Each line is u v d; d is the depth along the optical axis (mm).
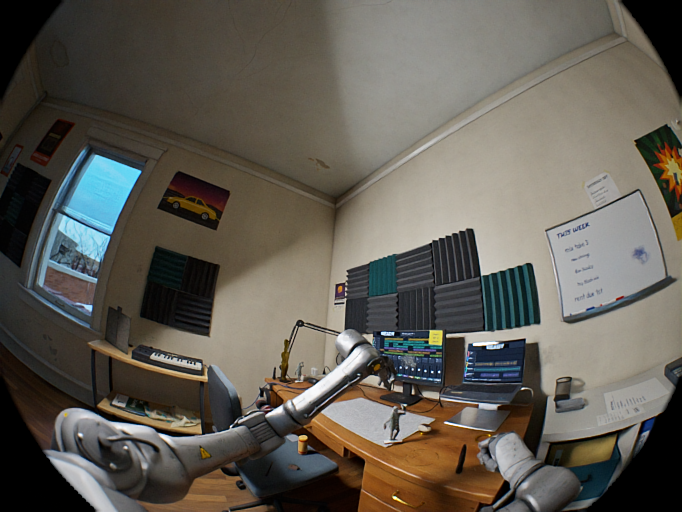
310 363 1790
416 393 1023
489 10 509
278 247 1996
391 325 1354
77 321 599
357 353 437
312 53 1041
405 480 291
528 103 833
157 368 759
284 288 1903
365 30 869
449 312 1035
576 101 510
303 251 2154
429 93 1250
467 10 575
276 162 2094
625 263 292
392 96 1332
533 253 758
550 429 215
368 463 406
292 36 912
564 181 645
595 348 329
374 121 1575
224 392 491
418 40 879
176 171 1527
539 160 784
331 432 569
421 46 916
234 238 1749
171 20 547
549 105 694
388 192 1870
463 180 1237
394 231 1669
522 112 880
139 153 1267
